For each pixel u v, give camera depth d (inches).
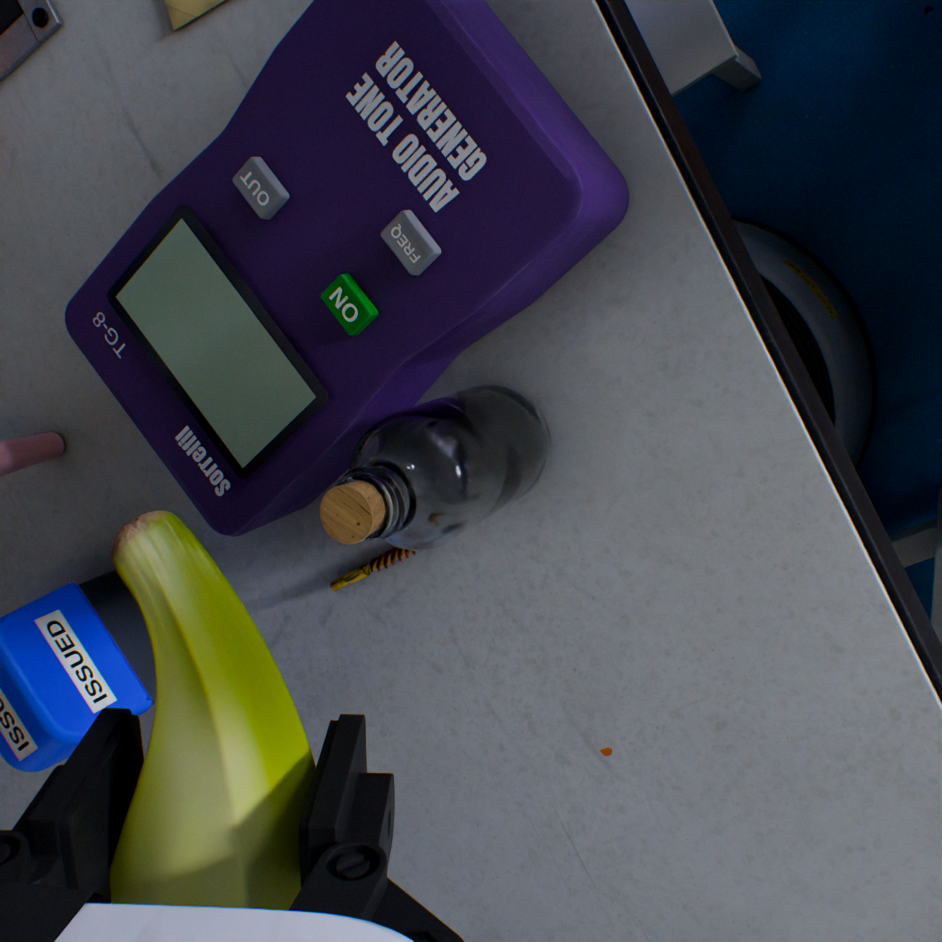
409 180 11.78
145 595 7.97
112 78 15.19
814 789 13.37
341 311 12.26
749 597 13.16
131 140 15.30
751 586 13.12
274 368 12.89
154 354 13.57
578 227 11.36
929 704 12.58
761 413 12.62
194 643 7.97
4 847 7.43
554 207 11.20
